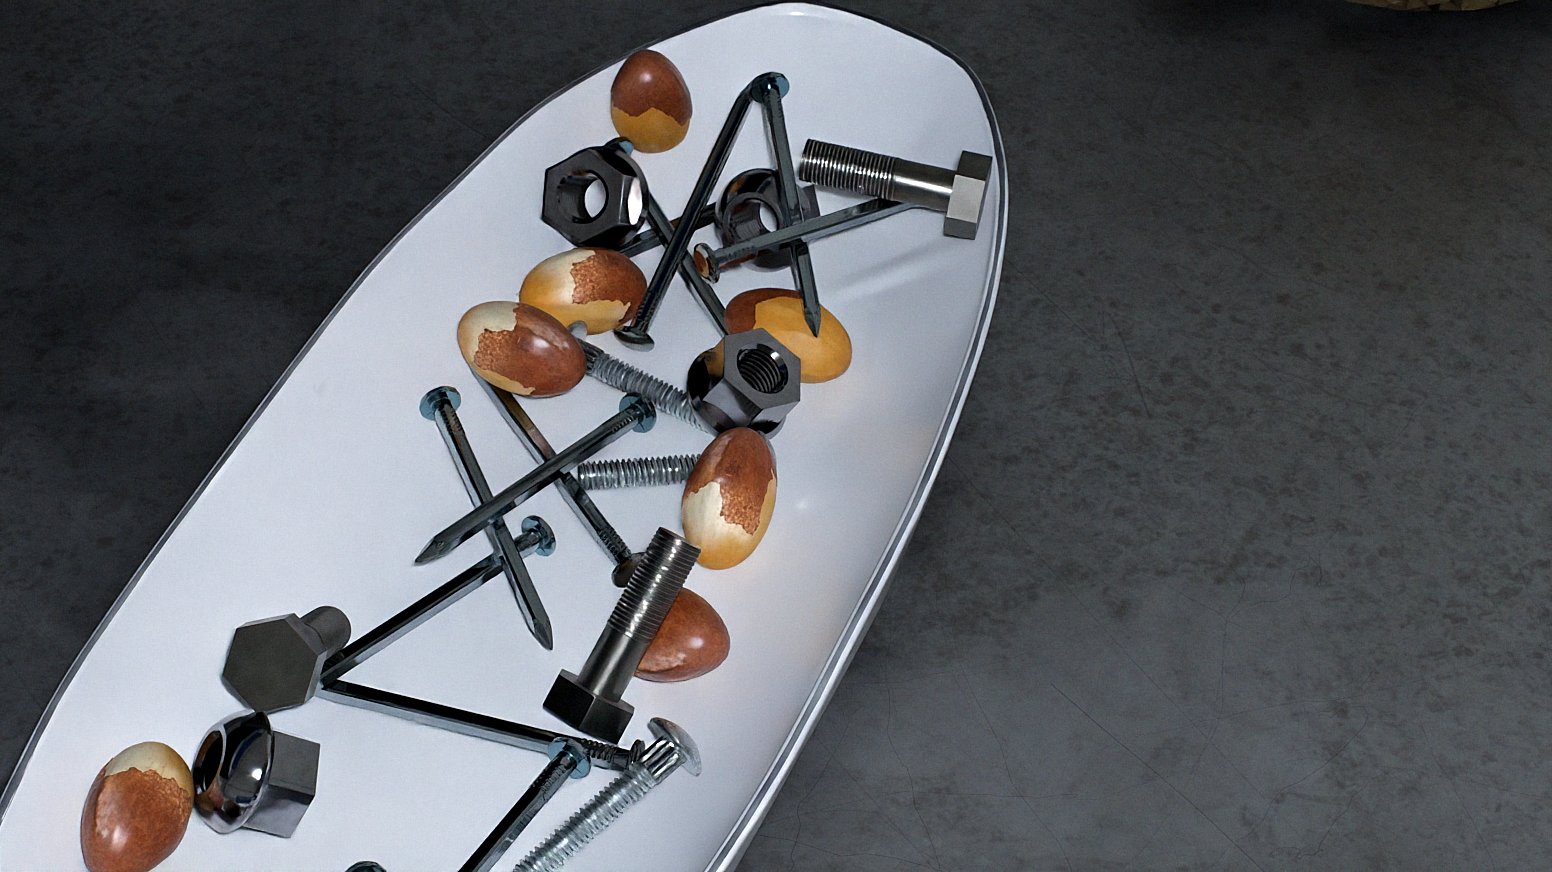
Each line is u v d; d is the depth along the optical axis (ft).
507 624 2.052
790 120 2.408
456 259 2.242
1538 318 2.351
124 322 2.316
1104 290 2.364
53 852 1.850
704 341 2.256
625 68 2.285
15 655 2.075
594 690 1.947
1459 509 2.202
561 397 2.211
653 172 2.364
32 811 1.851
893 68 2.406
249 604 2.022
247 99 2.513
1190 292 2.365
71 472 2.201
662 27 2.594
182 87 2.522
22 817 1.844
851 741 2.036
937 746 2.034
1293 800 2.007
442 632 2.046
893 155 2.377
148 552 2.146
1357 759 2.033
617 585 2.066
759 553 2.097
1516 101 2.544
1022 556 2.160
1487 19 2.625
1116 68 2.566
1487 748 2.042
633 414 2.164
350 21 2.591
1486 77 2.567
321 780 1.953
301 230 2.396
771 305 2.189
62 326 2.311
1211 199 2.445
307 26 2.585
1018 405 2.270
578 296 2.205
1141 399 2.278
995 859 1.967
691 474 2.075
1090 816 1.994
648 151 2.335
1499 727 2.056
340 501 2.103
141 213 2.407
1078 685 2.075
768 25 2.424
